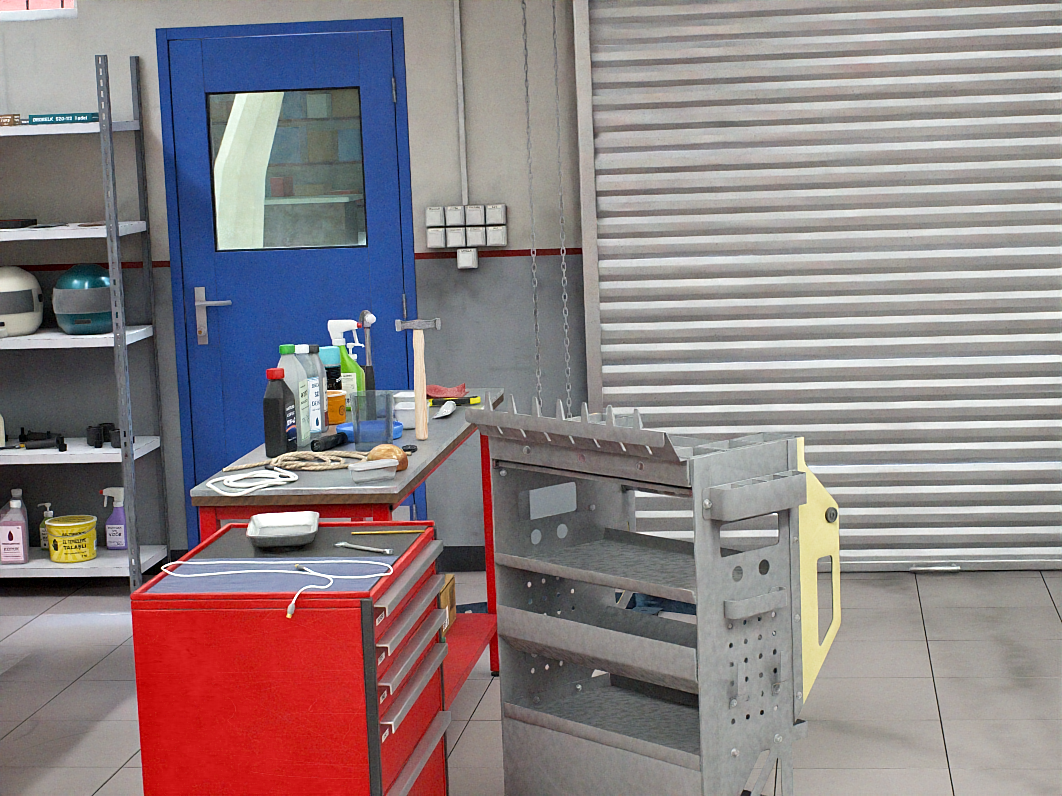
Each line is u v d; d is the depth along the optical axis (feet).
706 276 26.382
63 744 20.641
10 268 26.860
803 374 26.348
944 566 26.179
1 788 19.363
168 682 13.501
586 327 26.557
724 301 26.399
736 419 26.534
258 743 13.478
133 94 27.172
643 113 26.264
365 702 13.347
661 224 26.384
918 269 26.028
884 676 21.833
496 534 16.634
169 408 27.703
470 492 27.328
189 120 27.146
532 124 26.579
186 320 27.511
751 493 15.074
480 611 24.915
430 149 26.791
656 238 26.436
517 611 16.497
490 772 19.247
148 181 27.326
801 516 15.707
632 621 17.173
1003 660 22.252
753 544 26.691
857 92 25.883
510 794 16.862
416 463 17.785
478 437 27.216
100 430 27.116
